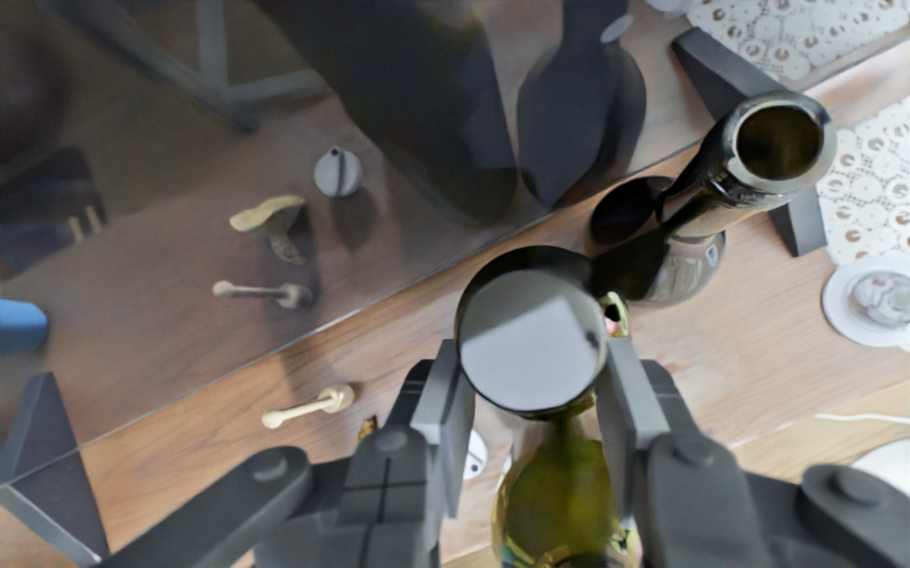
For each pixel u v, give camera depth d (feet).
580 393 0.275
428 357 1.289
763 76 0.744
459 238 0.880
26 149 0.271
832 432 2.677
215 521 0.211
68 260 0.393
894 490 0.200
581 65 0.457
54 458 1.196
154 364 0.790
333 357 1.340
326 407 1.244
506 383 0.283
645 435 0.254
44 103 0.248
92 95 0.255
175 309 0.598
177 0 0.226
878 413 2.642
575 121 0.585
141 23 0.229
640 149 0.837
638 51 0.480
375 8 0.282
